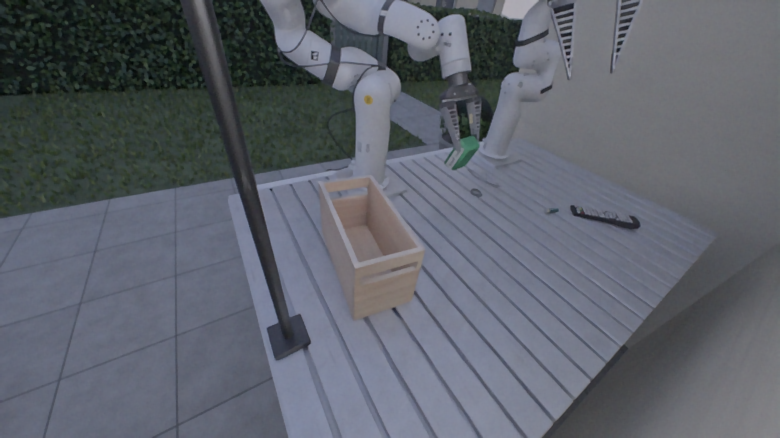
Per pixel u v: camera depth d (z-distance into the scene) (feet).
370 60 2.399
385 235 1.933
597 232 2.627
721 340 2.076
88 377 3.583
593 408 3.227
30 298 4.317
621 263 2.309
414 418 1.281
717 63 3.156
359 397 1.325
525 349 1.645
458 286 1.928
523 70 5.141
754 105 3.008
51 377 3.533
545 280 2.062
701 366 1.964
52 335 3.930
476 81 22.208
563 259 2.276
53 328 4.007
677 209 3.790
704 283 3.742
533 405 1.379
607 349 1.667
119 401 3.423
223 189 7.141
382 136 2.393
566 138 4.803
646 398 2.249
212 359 3.931
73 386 3.486
